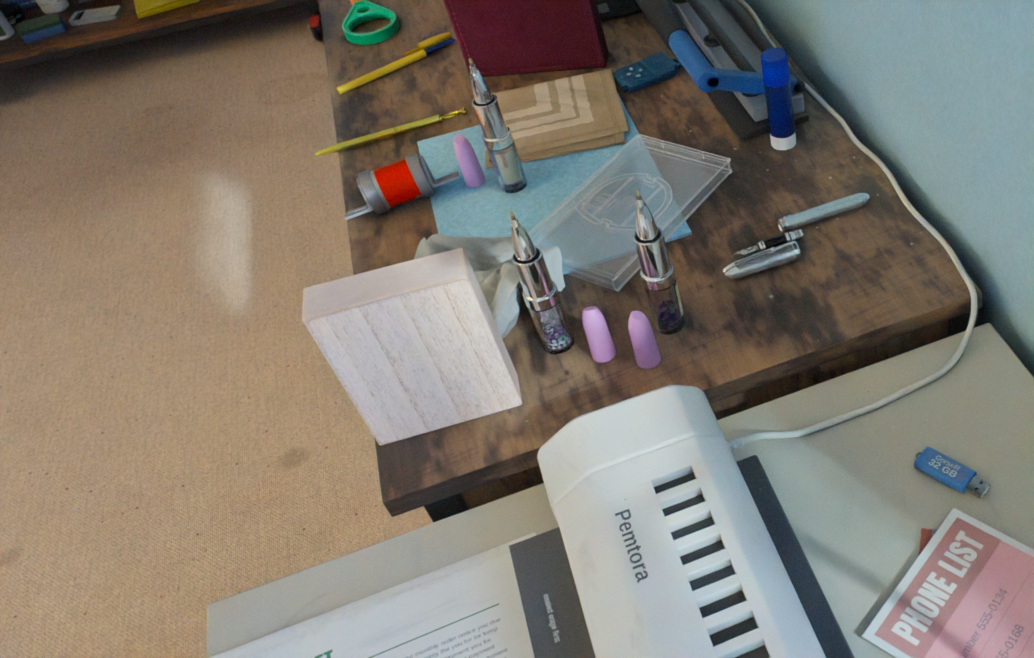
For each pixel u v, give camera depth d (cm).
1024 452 68.8
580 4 100.1
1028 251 72.5
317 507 158.4
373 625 61.4
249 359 183.3
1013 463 68.2
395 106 102.2
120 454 168.7
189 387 179.1
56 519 159.7
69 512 160.6
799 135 94.2
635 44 108.4
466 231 86.2
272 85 254.2
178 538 155.7
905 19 79.4
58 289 201.0
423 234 86.8
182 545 154.7
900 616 60.0
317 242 207.0
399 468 68.5
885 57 85.8
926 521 65.3
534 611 58.4
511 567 63.8
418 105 102.1
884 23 83.6
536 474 71.8
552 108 98.7
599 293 80.0
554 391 72.7
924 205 88.5
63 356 186.8
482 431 70.4
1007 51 65.9
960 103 75.0
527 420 70.9
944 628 59.4
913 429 70.8
